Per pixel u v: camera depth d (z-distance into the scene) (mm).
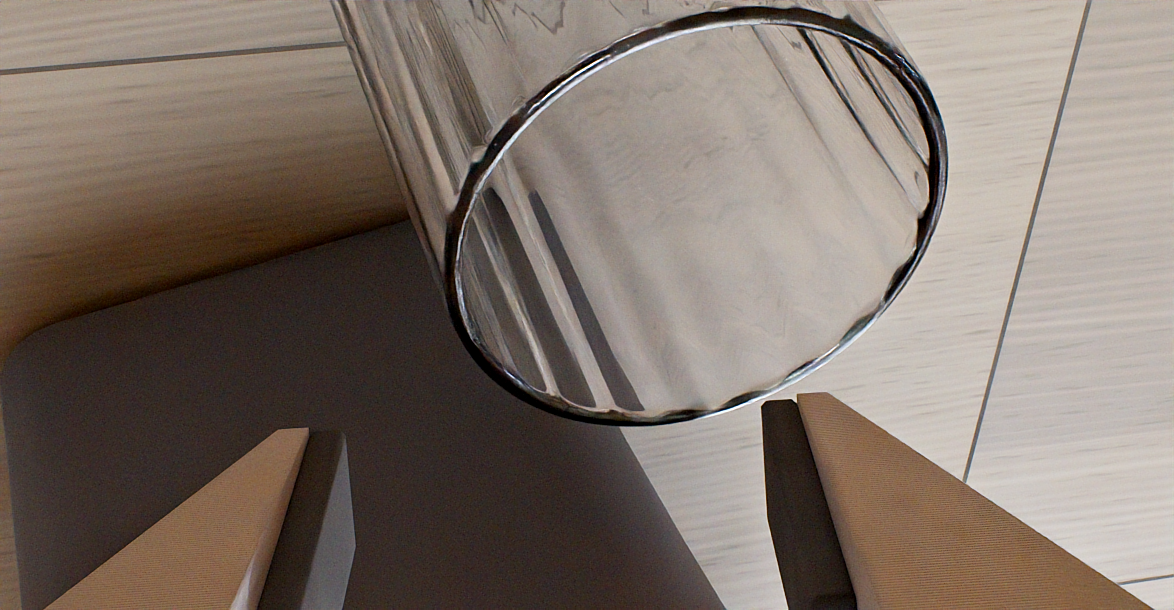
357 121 448
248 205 453
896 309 511
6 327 455
